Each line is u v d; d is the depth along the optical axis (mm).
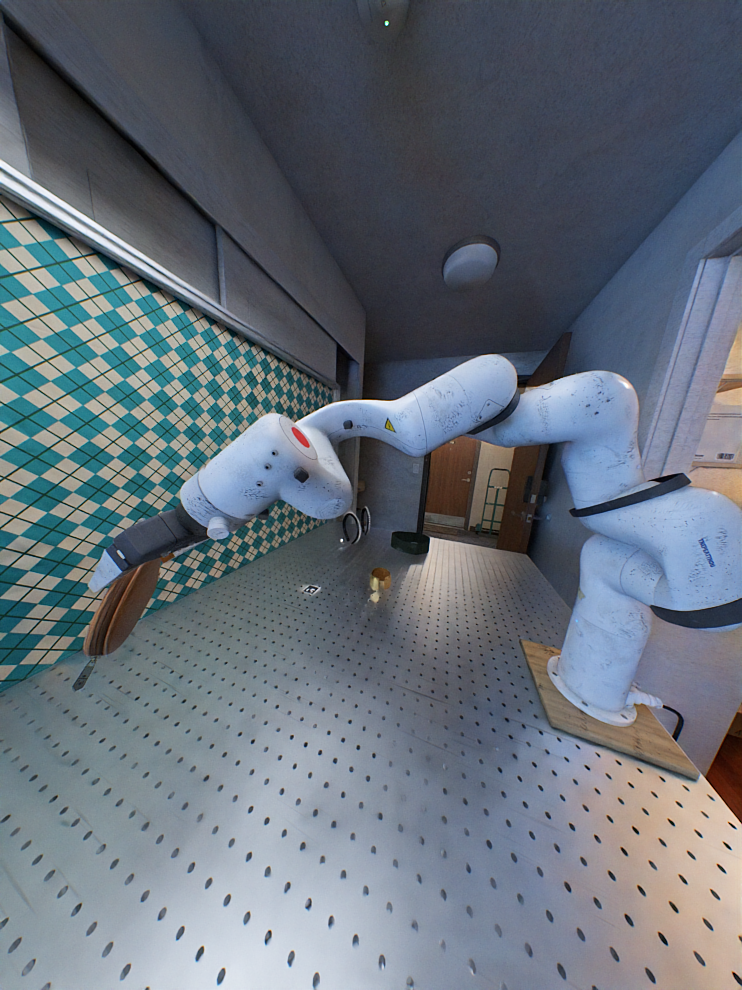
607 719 374
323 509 276
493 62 600
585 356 1420
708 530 247
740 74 593
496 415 307
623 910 224
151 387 506
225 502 221
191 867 234
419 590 735
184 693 389
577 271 1223
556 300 1448
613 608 368
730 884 242
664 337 843
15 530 367
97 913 206
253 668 441
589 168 799
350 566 859
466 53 590
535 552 1781
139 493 509
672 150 741
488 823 272
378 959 195
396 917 213
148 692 387
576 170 807
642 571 322
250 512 240
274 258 873
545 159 783
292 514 1036
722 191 718
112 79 459
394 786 297
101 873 224
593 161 780
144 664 434
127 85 479
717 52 564
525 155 777
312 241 1073
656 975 196
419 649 510
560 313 1568
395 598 686
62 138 445
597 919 218
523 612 662
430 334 1950
